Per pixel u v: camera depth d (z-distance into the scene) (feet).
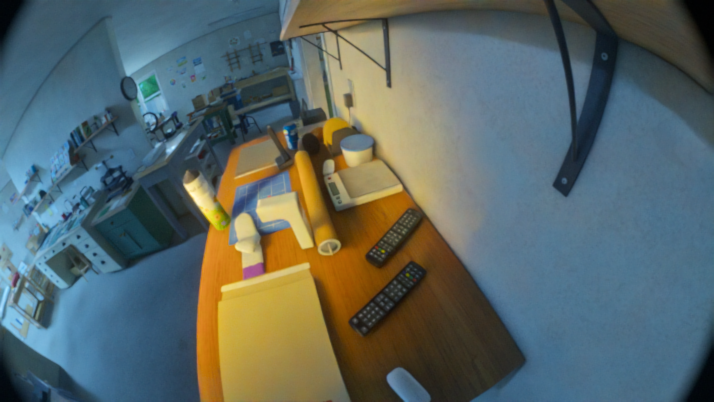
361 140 2.493
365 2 0.634
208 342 1.158
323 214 1.791
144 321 3.727
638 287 0.255
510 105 0.728
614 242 0.380
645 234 0.247
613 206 0.377
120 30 3.131
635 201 0.285
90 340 2.657
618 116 0.286
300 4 0.520
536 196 0.738
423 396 0.829
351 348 1.141
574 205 0.551
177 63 12.118
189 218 6.843
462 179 1.245
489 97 0.824
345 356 1.106
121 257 5.000
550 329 0.694
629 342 0.231
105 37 2.175
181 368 2.987
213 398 0.850
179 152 5.152
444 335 1.118
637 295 0.253
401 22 1.178
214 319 1.301
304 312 1.310
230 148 10.997
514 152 0.799
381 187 2.062
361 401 0.889
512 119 0.747
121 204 4.021
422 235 1.721
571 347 0.539
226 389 0.892
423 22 0.991
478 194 1.136
